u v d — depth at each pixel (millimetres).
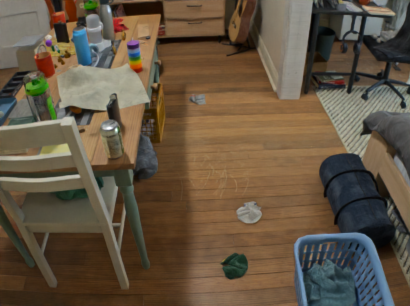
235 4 3604
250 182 2117
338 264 1613
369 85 3017
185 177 2158
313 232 1822
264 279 1621
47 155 1065
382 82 2825
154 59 1860
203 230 1853
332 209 1865
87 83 1557
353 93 2907
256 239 1801
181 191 2070
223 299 1547
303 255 1716
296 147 2359
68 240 1795
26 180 1136
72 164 1089
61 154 1067
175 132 2502
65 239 1800
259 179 2135
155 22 2158
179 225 1879
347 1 2593
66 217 1334
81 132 1280
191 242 1794
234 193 2052
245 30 3246
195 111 2699
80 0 3233
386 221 1596
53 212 1353
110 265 1685
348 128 2518
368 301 1401
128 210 1373
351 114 2658
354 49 2537
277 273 1643
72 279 1615
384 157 1774
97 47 1762
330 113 2659
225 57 3419
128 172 1235
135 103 1422
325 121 2586
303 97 2844
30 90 1102
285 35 2488
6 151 1183
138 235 1485
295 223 1873
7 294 1525
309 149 2341
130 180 1261
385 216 1627
